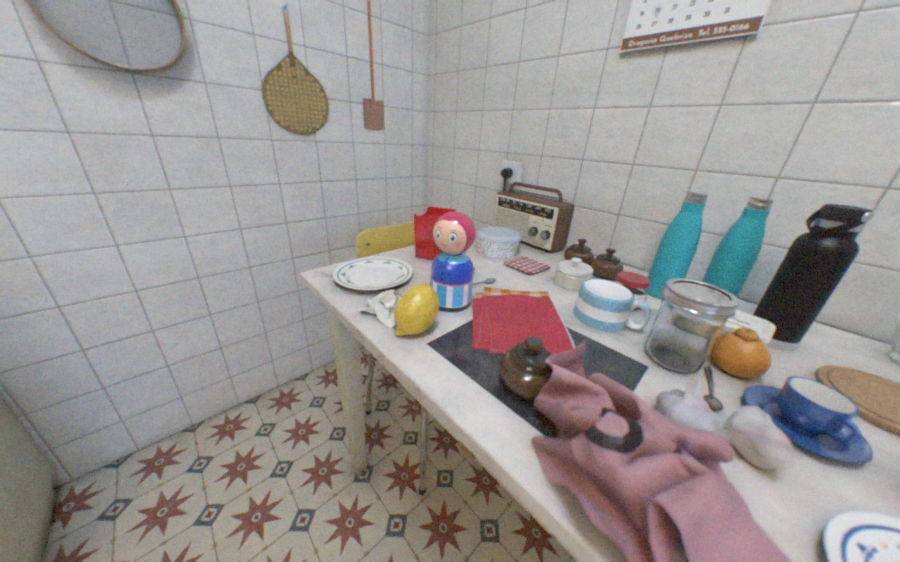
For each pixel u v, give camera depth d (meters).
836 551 0.257
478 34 1.115
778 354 0.538
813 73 0.596
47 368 0.832
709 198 0.755
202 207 0.951
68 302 0.819
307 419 1.197
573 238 1.040
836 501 0.311
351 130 1.195
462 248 0.560
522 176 1.126
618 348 0.527
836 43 0.568
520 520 0.919
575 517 0.284
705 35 0.681
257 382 1.268
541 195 1.016
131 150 0.808
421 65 1.313
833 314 0.653
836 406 0.376
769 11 0.616
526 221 0.996
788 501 0.308
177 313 0.997
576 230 1.025
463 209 1.392
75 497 0.908
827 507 0.305
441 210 0.909
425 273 0.770
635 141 0.839
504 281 0.753
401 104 1.308
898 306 0.589
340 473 1.015
